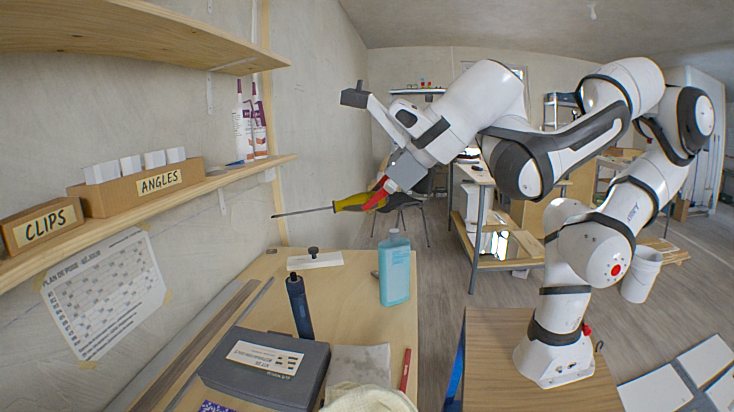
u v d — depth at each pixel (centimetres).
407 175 41.3
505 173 30.9
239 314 61.7
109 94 35.5
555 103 325.5
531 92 365.4
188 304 59.1
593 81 29.6
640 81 24.6
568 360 39.0
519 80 30.8
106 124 36.1
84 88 29.1
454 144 36.9
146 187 32.7
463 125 35.3
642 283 114.8
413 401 37.0
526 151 28.4
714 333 52.2
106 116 35.8
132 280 42.3
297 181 127.0
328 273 82.6
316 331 56.7
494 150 33.1
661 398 46.0
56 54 20.7
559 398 35.3
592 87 29.5
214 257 72.6
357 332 56.2
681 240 169.9
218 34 43.0
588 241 31.0
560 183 142.4
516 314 65.0
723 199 228.7
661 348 74.1
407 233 294.9
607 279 27.7
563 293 38.8
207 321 57.7
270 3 89.0
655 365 67.0
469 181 303.0
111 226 24.3
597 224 31.3
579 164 28.7
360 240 284.2
